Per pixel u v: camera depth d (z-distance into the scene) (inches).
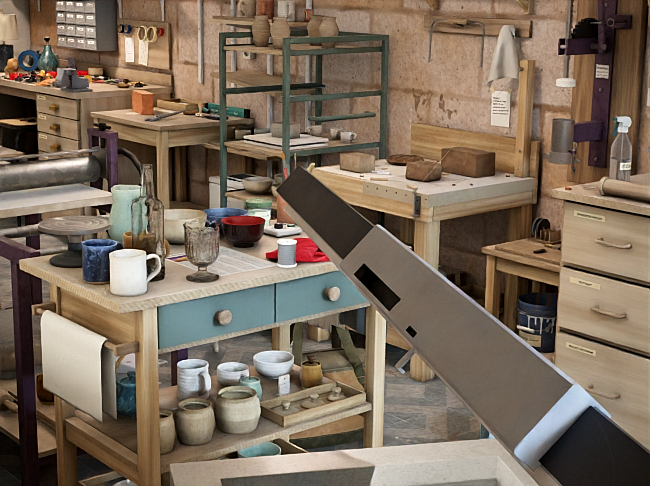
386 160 200.64
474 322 38.96
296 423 119.24
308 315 117.71
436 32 203.43
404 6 208.69
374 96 217.96
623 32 171.78
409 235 209.76
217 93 257.25
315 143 208.86
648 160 173.49
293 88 220.81
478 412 34.97
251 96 247.65
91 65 297.17
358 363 154.68
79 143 258.26
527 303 179.67
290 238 126.43
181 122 238.50
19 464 149.17
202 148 264.77
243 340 200.15
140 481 108.37
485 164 188.30
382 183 181.86
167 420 110.75
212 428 113.89
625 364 149.03
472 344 38.02
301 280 115.20
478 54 196.50
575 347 154.94
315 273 115.17
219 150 236.60
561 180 186.67
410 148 212.37
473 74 198.00
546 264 171.83
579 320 153.81
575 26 169.36
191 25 261.48
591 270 152.09
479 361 36.93
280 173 219.77
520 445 32.25
